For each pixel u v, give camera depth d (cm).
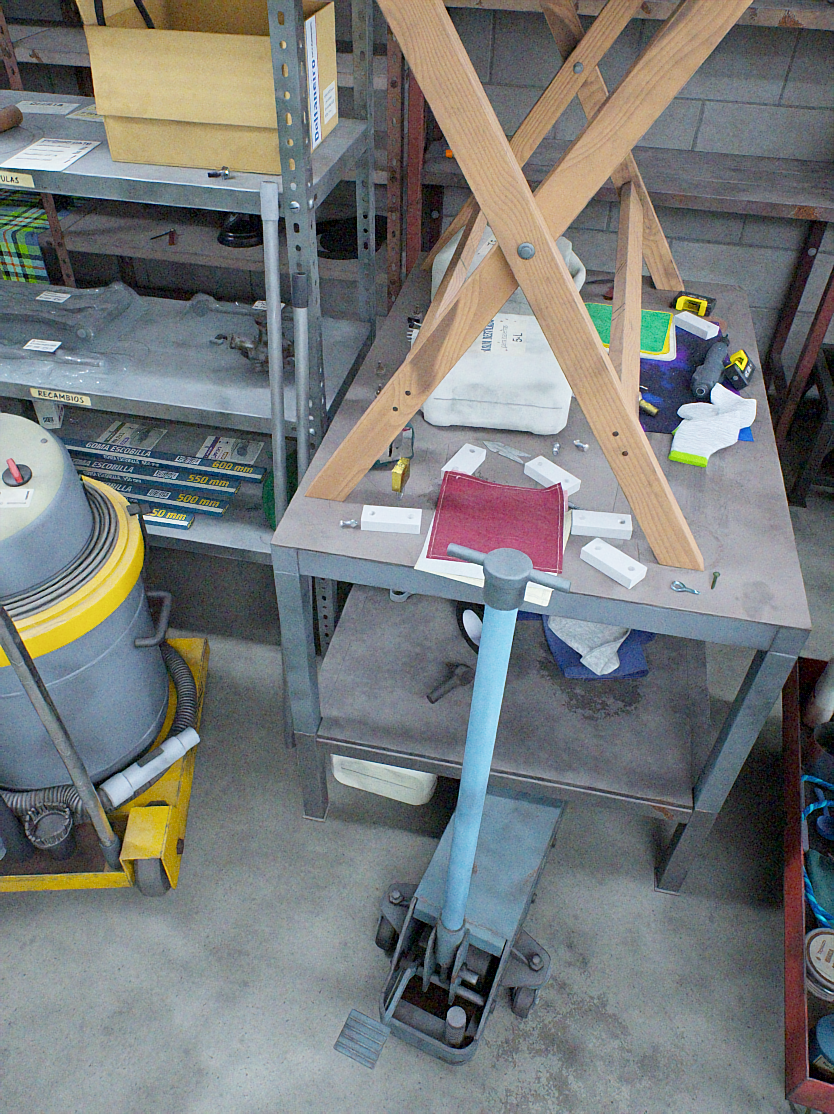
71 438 195.8
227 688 191.4
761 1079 134.5
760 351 285.8
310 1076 133.5
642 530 112.5
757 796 173.2
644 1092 132.8
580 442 136.1
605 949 149.3
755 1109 131.4
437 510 123.0
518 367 131.1
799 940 130.0
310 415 144.4
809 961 130.3
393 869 159.7
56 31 249.2
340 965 146.4
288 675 137.3
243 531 174.4
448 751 145.5
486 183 86.9
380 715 151.0
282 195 119.9
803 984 123.8
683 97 241.1
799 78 231.9
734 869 161.1
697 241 266.6
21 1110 129.3
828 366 254.9
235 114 118.5
